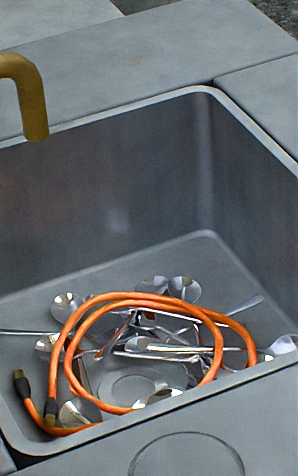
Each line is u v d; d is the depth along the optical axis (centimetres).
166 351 116.7
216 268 132.2
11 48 135.7
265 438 86.9
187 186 132.9
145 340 122.2
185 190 133.1
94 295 126.4
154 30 136.8
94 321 122.6
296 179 112.9
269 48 131.8
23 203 124.7
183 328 124.8
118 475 85.1
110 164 126.7
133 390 118.2
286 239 119.3
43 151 122.2
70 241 130.1
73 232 129.6
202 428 88.1
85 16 190.9
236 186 127.0
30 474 85.7
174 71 129.2
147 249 135.3
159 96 125.6
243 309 126.1
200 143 130.0
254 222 125.5
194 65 130.0
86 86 128.0
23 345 124.4
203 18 138.3
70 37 136.8
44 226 127.5
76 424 112.9
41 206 125.9
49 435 114.2
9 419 90.2
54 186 125.2
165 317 126.4
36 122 95.0
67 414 113.8
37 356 120.8
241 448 86.3
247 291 128.8
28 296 130.5
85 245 131.4
